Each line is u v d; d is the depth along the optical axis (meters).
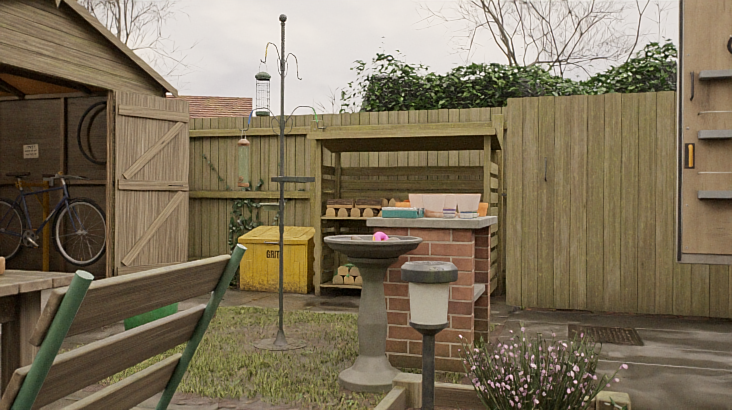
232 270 1.021
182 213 6.509
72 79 5.461
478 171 6.045
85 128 7.005
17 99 7.233
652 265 4.789
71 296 0.626
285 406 2.764
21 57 4.951
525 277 5.068
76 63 5.505
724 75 3.357
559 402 0.904
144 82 6.389
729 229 3.421
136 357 0.873
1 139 7.362
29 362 1.267
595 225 4.910
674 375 3.309
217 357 3.549
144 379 0.941
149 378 0.958
